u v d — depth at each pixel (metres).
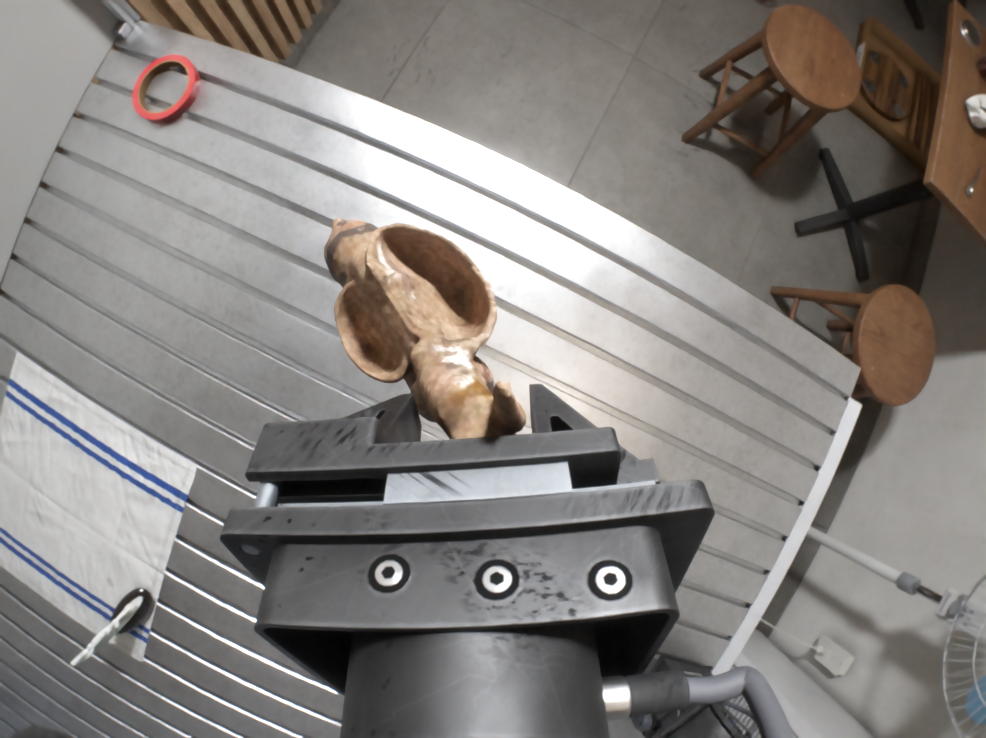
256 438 0.532
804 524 0.602
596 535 0.091
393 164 0.530
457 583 0.086
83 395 0.510
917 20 1.381
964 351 1.088
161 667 0.535
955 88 0.703
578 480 0.109
